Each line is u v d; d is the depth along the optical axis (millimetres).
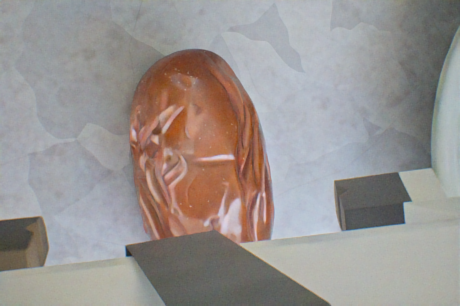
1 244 185
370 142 266
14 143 250
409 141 267
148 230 241
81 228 253
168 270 123
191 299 104
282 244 146
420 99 268
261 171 239
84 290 139
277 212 261
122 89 254
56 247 251
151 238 241
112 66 254
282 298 98
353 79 265
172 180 234
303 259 140
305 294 98
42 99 251
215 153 234
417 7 268
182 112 236
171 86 238
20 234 188
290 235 262
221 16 259
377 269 135
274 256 142
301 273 137
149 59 256
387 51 267
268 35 261
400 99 267
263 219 240
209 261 125
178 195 234
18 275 146
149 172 237
